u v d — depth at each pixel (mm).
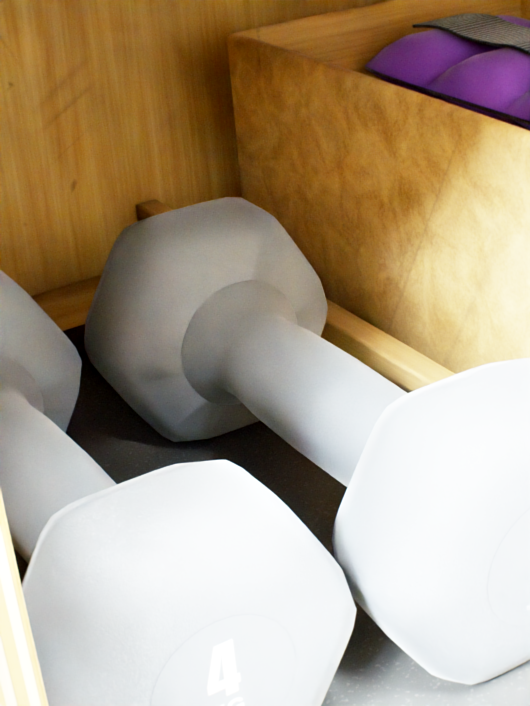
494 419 355
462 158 471
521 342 474
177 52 667
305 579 337
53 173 655
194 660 324
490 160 458
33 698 266
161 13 654
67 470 397
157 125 676
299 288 510
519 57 535
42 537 336
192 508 327
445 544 350
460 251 489
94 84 649
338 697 389
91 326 503
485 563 356
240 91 597
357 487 374
